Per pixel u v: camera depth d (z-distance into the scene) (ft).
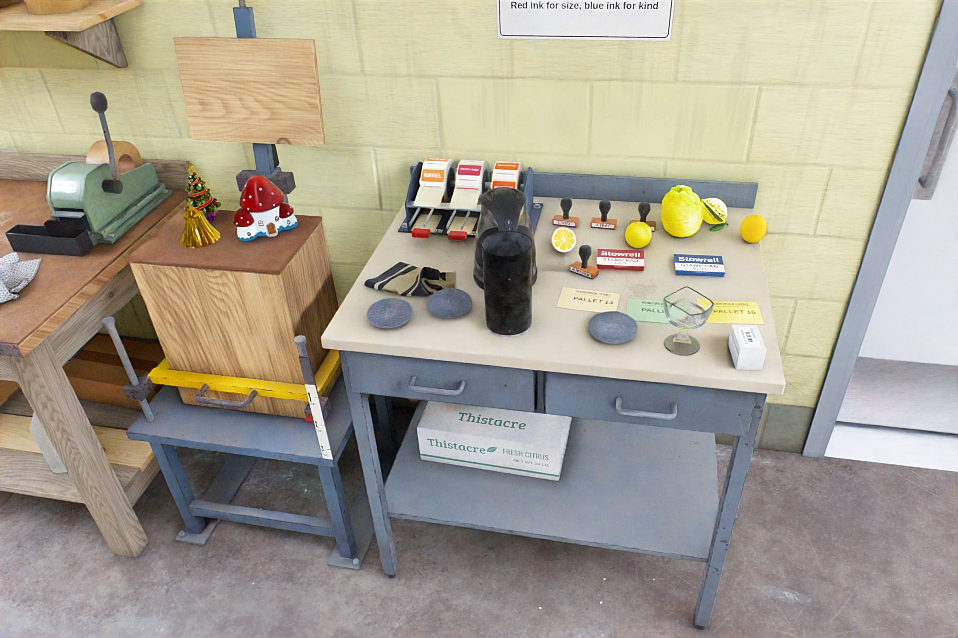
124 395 7.729
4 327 5.621
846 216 6.280
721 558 5.749
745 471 5.149
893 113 5.714
